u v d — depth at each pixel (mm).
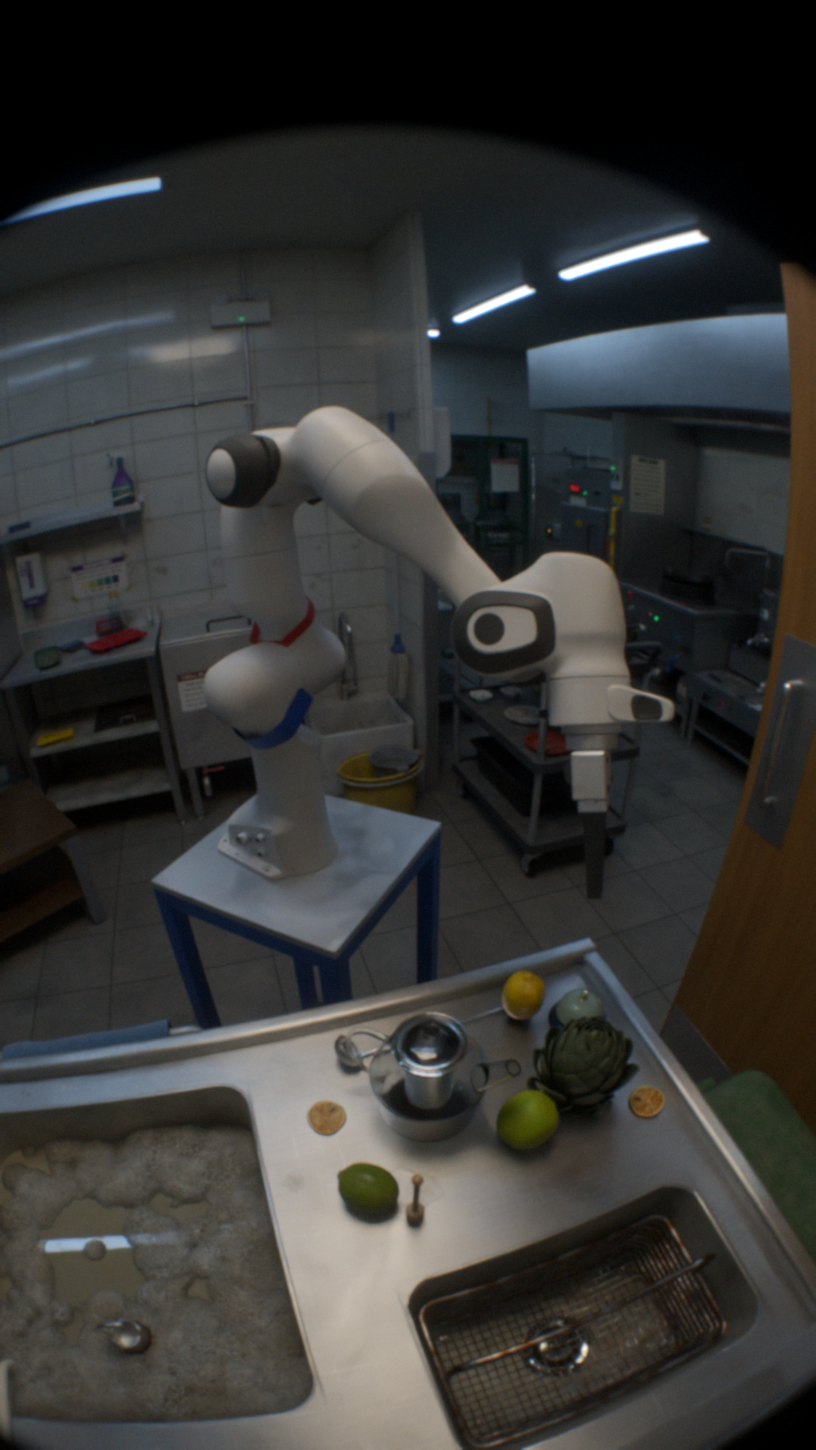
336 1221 592
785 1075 1061
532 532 5185
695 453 3387
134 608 2799
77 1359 468
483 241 1923
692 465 3435
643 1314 580
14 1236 607
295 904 1014
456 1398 519
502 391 4839
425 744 2991
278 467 674
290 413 2505
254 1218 660
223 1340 518
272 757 972
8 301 1742
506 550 5336
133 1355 484
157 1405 433
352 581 3054
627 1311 600
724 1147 591
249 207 1465
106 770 3011
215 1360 495
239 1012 1979
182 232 1602
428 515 656
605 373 2821
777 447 2717
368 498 619
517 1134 628
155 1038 793
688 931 2165
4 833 2128
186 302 2045
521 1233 564
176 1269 593
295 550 847
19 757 2561
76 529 2521
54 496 2397
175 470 2515
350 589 3074
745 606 3450
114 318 1990
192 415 2388
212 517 2692
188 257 1900
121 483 2355
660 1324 571
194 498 2617
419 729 3040
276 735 935
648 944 2130
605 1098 681
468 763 2965
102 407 2234
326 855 1095
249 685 860
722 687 3049
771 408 1856
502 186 1307
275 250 1983
